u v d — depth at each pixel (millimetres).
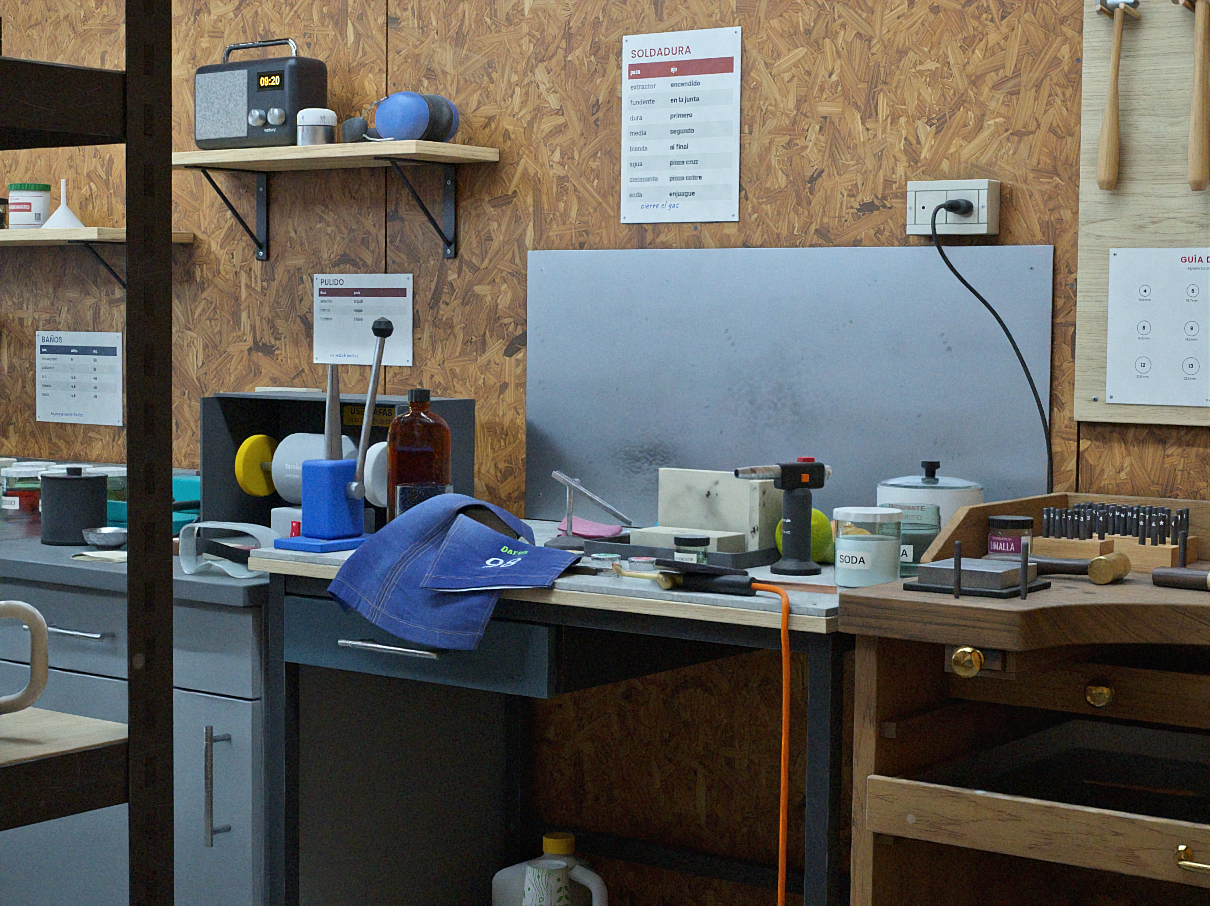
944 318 2941
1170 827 2168
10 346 4116
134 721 1381
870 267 3005
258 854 2980
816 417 3068
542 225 3347
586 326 3299
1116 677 2403
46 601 3200
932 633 2310
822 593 2520
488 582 2644
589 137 3286
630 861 3245
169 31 1376
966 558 2472
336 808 3098
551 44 3320
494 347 3416
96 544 3316
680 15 3177
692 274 3180
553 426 3346
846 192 3028
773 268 3098
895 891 2449
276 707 2940
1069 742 2781
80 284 3988
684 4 3172
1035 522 2755
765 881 3104
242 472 3409
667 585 2535
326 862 3087
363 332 3575
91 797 1358
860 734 2403
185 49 3795
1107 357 2790
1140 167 2753
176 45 3807
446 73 3446
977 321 2912
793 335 3083
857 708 2403
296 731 2952
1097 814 2214
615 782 3317
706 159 3160
